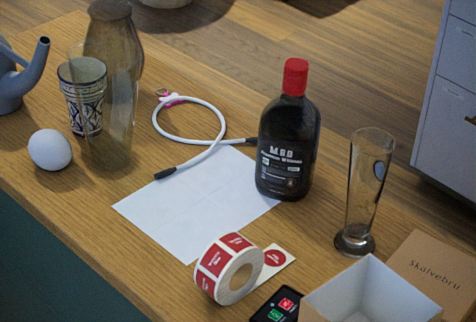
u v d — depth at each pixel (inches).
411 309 41.27
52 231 49.87
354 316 44.50
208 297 45.22
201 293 45.41
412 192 106.67
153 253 47.53
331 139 114.32
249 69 126.57
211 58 128.46
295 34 134.91
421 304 40.52
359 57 130.49
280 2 142.74
